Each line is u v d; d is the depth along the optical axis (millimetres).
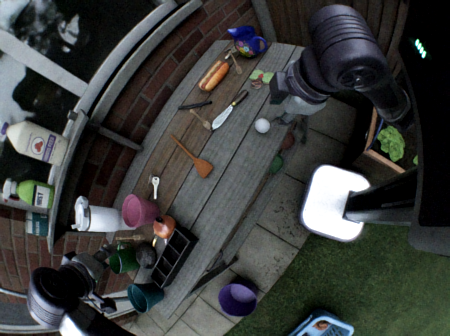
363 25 64
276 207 1180
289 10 660
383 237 754
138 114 623
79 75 1111
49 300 63
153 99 646
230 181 464
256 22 853
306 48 138
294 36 861
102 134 483
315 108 194
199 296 1203
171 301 431
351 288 750
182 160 555
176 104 654
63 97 1073
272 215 1176
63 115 1162
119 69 465
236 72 569
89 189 559
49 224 325
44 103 903
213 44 694
